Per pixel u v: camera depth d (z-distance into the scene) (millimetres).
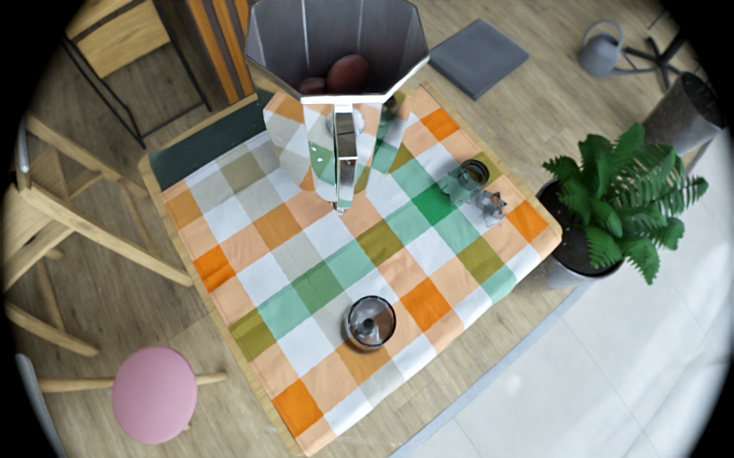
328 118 341
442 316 529
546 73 1755
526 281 1140
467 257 566
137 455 1039
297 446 457
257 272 535
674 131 1365
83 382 884
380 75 492
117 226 1312
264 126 632
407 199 596
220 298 518
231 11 1109
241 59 1290
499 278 555
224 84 1335
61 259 1247
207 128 624
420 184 607
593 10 2030
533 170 1525
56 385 766
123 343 1162
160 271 1079
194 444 1070
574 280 944
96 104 1520
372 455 1100
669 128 1381
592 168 812
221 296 519
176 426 839
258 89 357
